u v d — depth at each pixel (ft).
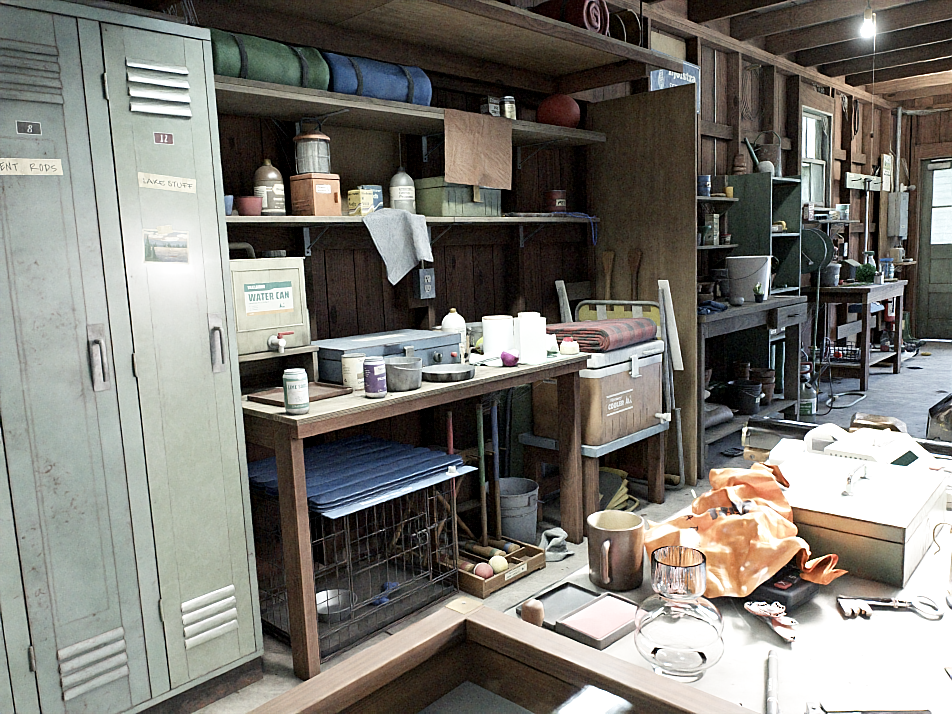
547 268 12.800
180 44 6.152
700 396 12.457
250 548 6.948
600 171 12.777
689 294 11.928
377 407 7.168
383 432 10.379
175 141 6.177
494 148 9.616
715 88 16.724
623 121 12.344
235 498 6.795
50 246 5.547
